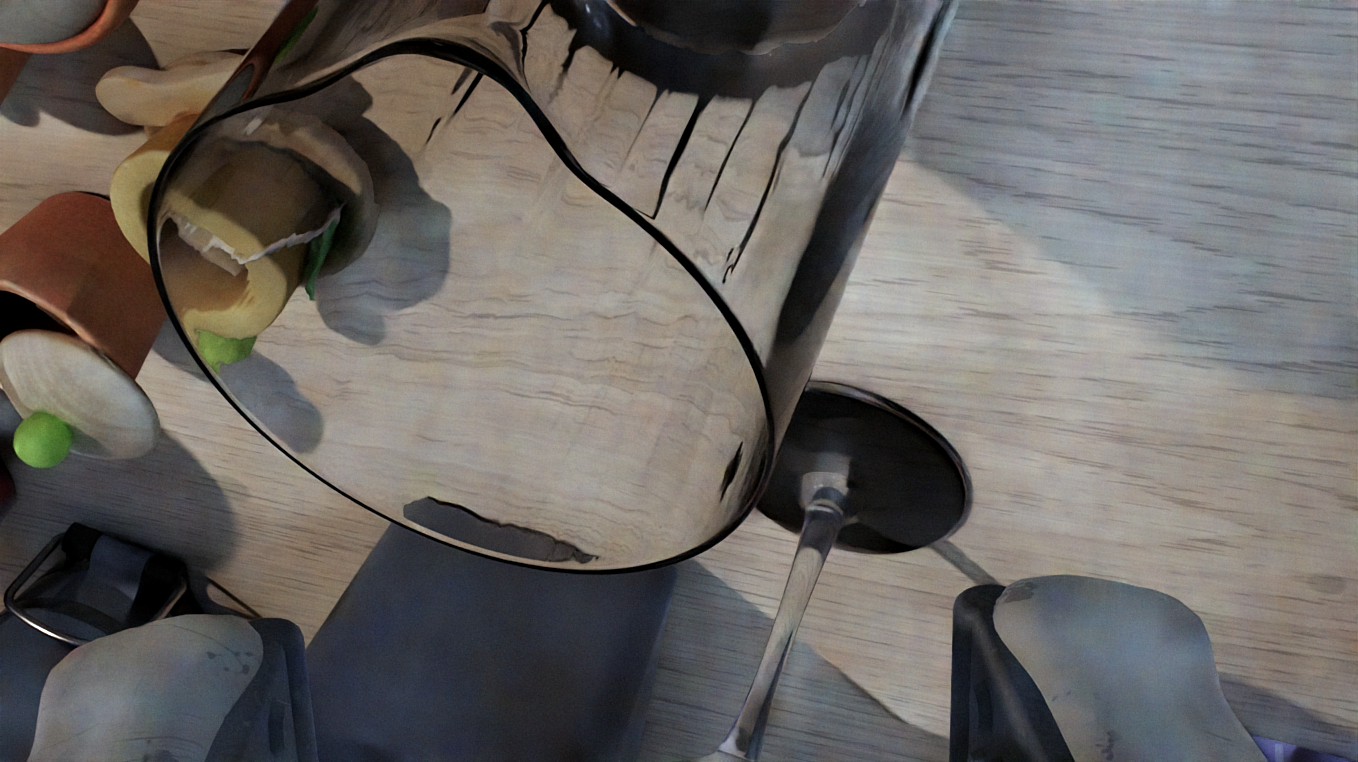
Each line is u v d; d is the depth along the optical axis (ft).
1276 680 1.633
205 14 1.459
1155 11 1.158
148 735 0.291
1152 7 1.157
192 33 1.481
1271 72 1.163
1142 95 1.210
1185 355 1.373
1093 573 1.608
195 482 2.032
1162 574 1.576
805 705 1.945
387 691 1.633
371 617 1.683
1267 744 1.697
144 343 1.670
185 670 0.307
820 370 1.528
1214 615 1.594
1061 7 1.180
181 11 1.466
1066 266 1.346
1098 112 1.232
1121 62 1.196
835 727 1.958
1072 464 1.509
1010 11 1.195
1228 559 1.532
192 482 2.034
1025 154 1.280
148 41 1.507
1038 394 1.459
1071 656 0.304
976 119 1.272
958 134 1.287
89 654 0.318
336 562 2.059
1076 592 0.324
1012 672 0.307
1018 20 1.199
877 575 1.721
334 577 2.087
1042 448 1.506
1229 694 1.673
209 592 2.223
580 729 1.636
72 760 0.290
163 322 1.720
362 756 1.583
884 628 1.784
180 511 2.094
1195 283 1.316
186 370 1.864
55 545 2.164
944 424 1.526
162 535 2.153
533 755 1.611
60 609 2.114
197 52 1.463
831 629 1.818
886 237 1.386
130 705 0.299
